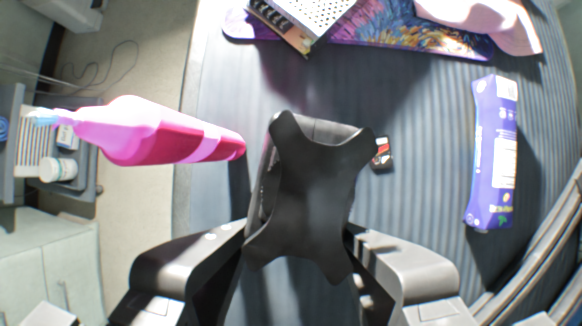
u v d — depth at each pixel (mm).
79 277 681
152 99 1057
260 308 199
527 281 182
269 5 229
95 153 873
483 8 235
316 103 238
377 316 75
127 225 944
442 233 218
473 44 255
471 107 243
